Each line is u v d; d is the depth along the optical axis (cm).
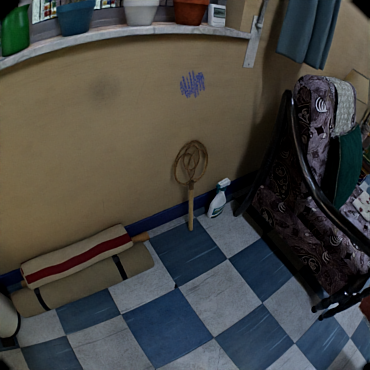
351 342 78.7
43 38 42.5
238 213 128.3
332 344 80.3
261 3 59.1
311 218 91.2
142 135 78.4
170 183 106.2
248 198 116.5
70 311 84.8
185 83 72.3
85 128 63.4
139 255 97.3
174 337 85.1
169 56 61.6
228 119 97.5
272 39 75.2
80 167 71.9
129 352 77.3
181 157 94.0
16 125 47.8
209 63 71.0
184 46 61.4
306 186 82.0
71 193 76.7
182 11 52.2
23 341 66.3
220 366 76.5
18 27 29.4
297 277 109.9
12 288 83.3
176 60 63.9
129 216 105.8
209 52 67.5
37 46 35.9
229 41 67.5
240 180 141.3
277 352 80.8
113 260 92.6
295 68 96.1
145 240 114.5
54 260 83.5
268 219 107.2
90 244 90.6
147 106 71.0
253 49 74.5
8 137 48.1
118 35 46.0
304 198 93.1
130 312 90.6
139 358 76.0
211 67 72.7
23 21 29.7
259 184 106.7
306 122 77.8
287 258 118.1
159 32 51.1
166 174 100.3
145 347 80.1
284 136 89.8
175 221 127.7
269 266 113.9
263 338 86.4
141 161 86.7
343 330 85.3
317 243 86.2
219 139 103.8
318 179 90.4
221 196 120.8
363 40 111.2
